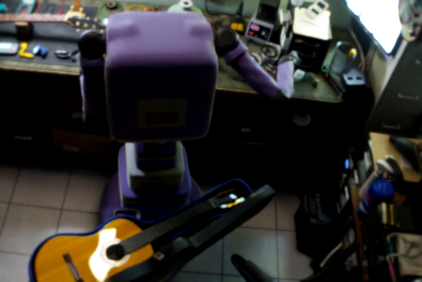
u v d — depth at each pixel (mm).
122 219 2156
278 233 2875
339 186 2865
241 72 1972
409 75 2379
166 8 2765
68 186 2900
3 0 2656
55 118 2854
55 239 2054
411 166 2262
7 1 2654
